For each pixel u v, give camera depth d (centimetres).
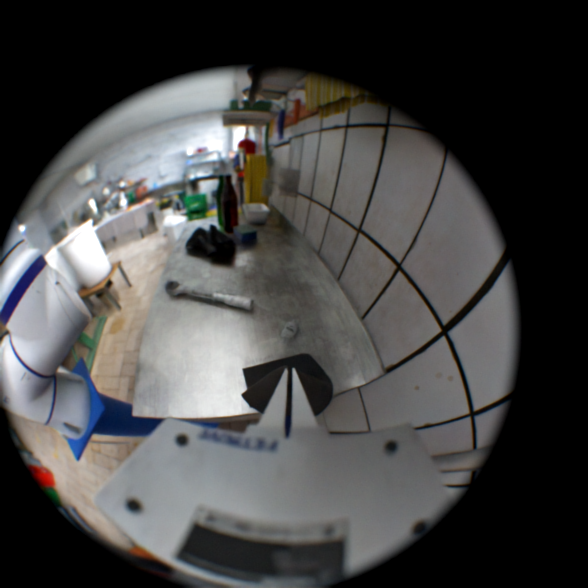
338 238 31.4
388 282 20.7
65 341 15.5
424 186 6.3
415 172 6.1
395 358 20.7
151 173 257.6
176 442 5.4
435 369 12.1
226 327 34.3
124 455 69.7
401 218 13.3
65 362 102.6
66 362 102.9
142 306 149.4
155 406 24.4
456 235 5.5
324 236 37.0
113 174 193.4
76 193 155.2
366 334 27.0
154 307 37.4
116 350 119.1
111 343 123.0
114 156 139.3
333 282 36.2
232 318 35.7
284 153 39.5
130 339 126.5
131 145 138.5
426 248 11.1
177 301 38.5
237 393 26.9
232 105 19.6
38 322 8.8
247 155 51.9
